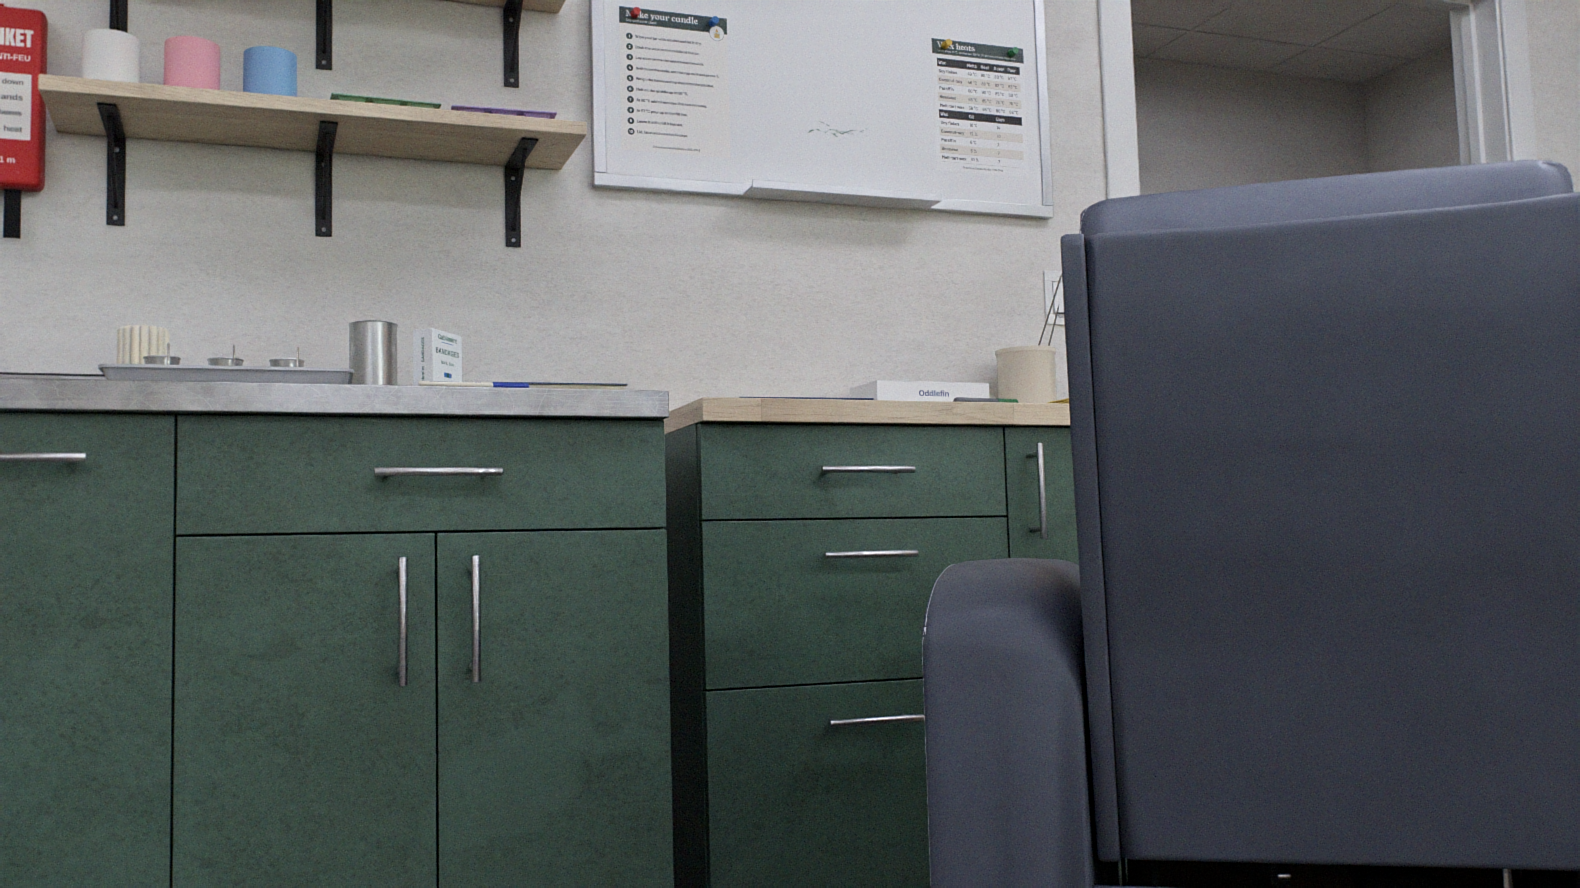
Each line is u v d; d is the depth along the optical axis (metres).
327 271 2.459
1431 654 1.315
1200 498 1.330
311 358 2.436
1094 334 1.334
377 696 1.832
